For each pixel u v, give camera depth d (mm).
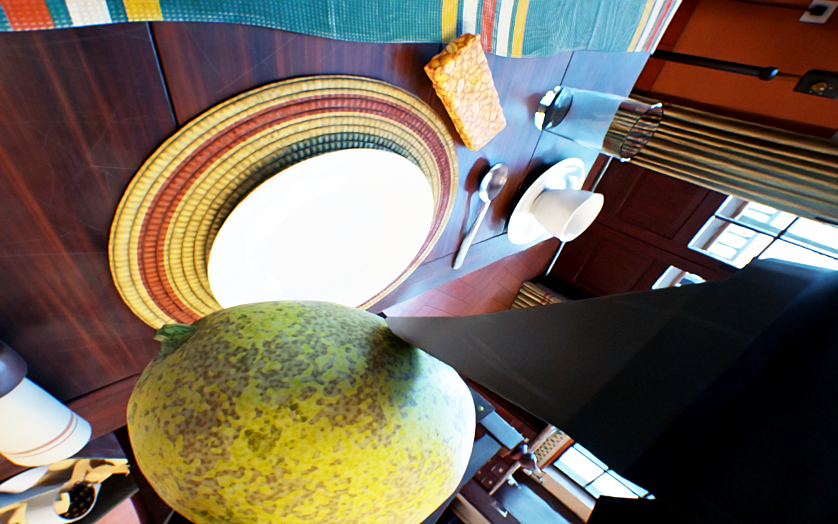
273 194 259
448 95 302
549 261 3251
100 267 238
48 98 176
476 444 642
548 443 4006
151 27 185
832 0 1569
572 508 4207
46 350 250
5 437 228
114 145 203
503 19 313
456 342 65
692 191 2395
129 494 823
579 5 360
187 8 186
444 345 67
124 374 301
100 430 322
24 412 227
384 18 250
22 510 690
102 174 208
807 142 1714
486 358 54
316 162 262
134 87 193
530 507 4194
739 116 1912
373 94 278
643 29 455
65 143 190
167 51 193
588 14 375
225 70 214
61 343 253
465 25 293
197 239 263
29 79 169
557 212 516
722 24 1815
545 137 474
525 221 576
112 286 251
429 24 273
